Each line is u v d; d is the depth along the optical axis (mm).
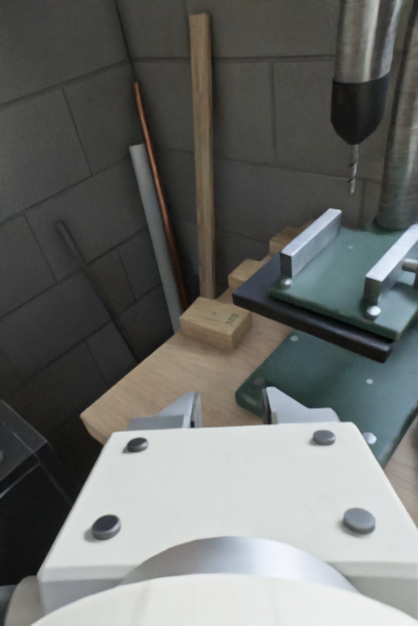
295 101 829
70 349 1210
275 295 445
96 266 1176
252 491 99
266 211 1035
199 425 170
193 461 113
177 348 707
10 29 847
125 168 1137
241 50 842
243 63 855
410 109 433
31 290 1057
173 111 1046
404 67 421
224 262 1255
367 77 327
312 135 846
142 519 93
